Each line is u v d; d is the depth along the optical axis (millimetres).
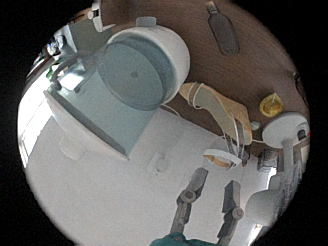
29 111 567
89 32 339
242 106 216
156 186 314
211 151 170
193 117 372
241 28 86
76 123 61
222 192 316
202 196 308
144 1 96
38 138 303
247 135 182
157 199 295
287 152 142
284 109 143
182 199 66
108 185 294
